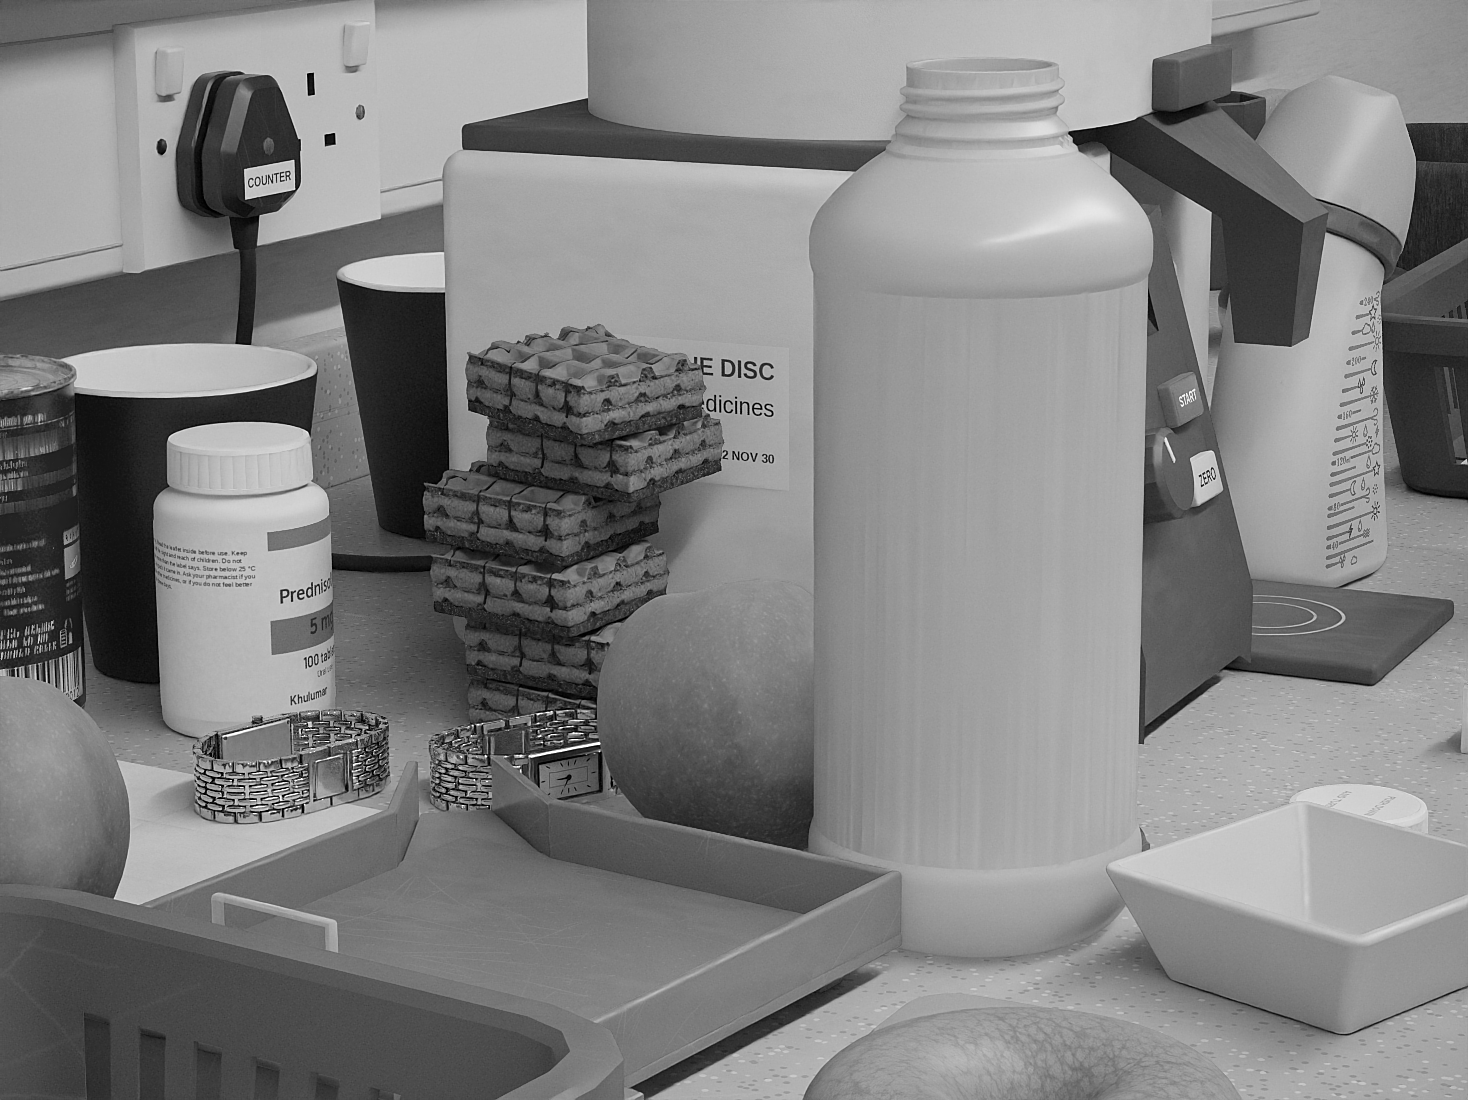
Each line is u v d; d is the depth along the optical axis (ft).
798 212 3.620
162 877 3.240
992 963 3.014
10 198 4.094
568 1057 2.142
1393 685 3.844
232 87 4.278
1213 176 3.867
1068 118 3.705
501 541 3.588
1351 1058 2.801
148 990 2.375
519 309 3.785
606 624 3.595
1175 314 3.818
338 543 4.513
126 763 3.585
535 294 3.773
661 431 3.579
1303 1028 2.864
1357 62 8.219
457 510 3.612
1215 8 7.082
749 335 3.673
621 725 3.200
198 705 3.655
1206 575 3.768
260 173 4.309
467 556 3.632
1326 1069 2.779
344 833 3.080
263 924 3.001
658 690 3.171
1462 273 5.143
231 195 4.275
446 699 3.812
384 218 4.985
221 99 4.279
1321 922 3.068
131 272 4.274
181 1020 2.360
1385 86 8.397
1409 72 8.529
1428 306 4.968
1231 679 3.871
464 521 3.611
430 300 4.399
